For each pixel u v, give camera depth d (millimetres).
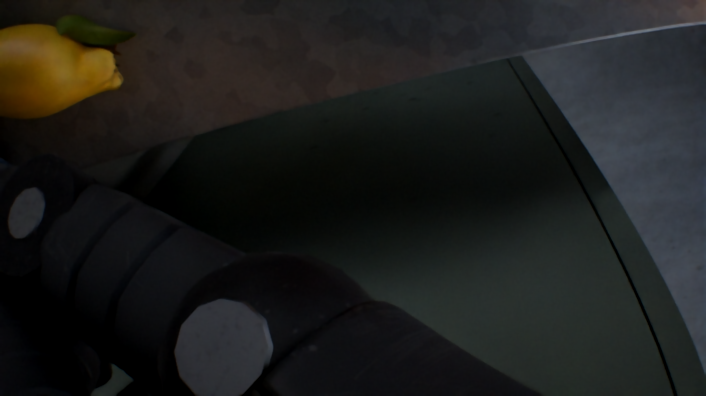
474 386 58
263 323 65
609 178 1297
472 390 58
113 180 561
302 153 585
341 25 314
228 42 323
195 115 346
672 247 1374
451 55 318
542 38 308
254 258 75
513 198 397
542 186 400
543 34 307
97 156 365
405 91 667
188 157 683
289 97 337
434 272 350
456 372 60
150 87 339
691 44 1118
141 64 332
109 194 88
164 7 315
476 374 61
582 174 401
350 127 612
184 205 555
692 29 1100
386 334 65
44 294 85
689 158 1252
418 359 61
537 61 1183
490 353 276
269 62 327
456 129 530
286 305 67
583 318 276
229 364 64
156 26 321
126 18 319
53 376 81
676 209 1320
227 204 527
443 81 662
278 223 465
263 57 326
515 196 399
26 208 90
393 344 63
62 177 90
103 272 78
